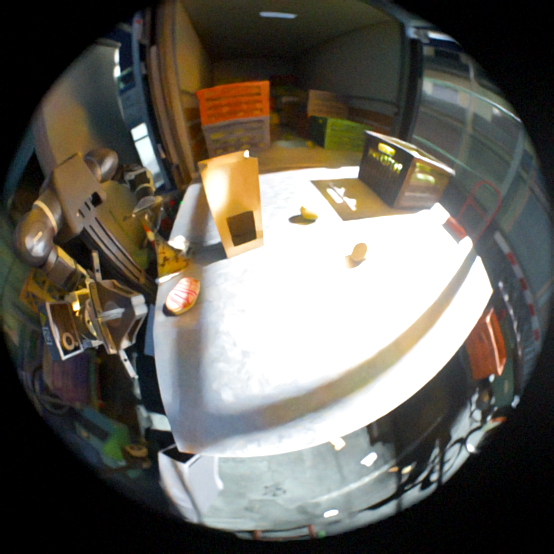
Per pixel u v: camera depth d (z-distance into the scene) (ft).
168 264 1.509
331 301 1.281
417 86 1.316
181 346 1.063
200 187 2.572
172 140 2.159
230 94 2.439
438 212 2.241
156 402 2.214
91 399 1.154
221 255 1.602
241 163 0.960
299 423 0.790
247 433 0.736
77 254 5.156
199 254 1.617
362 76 2.643
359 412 0.794
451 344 0.942
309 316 1.222
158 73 0.972
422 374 0.864
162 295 1.318
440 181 1.727
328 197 2.237
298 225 1.849
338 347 1.093
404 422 1.671
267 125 3.228
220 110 2.656
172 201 3.081
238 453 0.617
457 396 1.395
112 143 2.979
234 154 1.057
